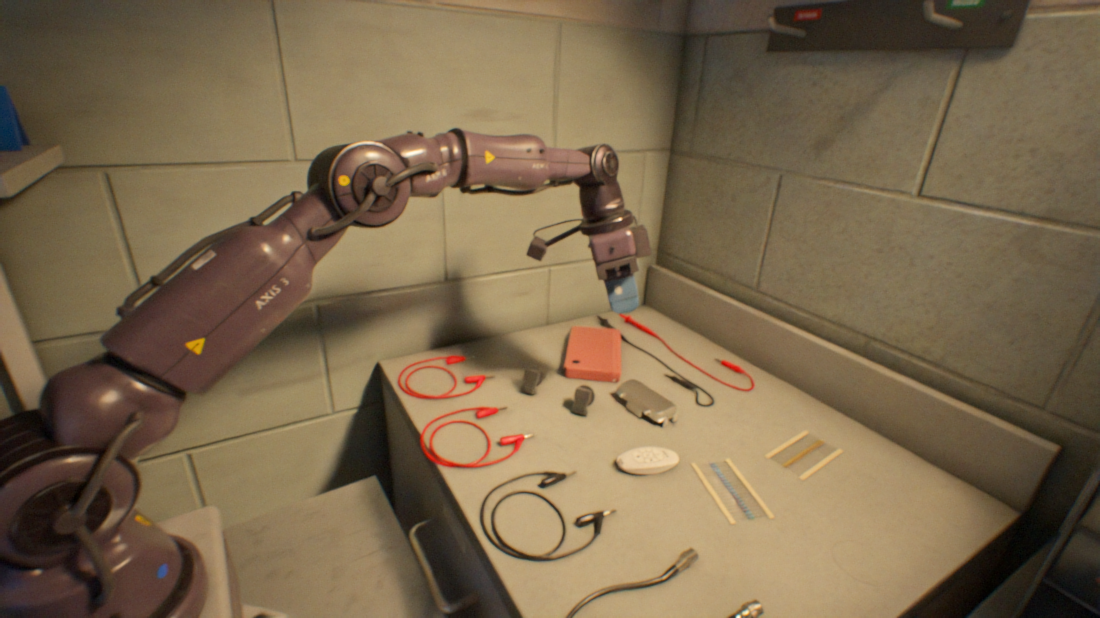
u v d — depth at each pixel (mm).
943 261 653
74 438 330
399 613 612
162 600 391
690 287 1007
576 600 481
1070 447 578
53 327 638
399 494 924
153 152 624
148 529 403
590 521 559
